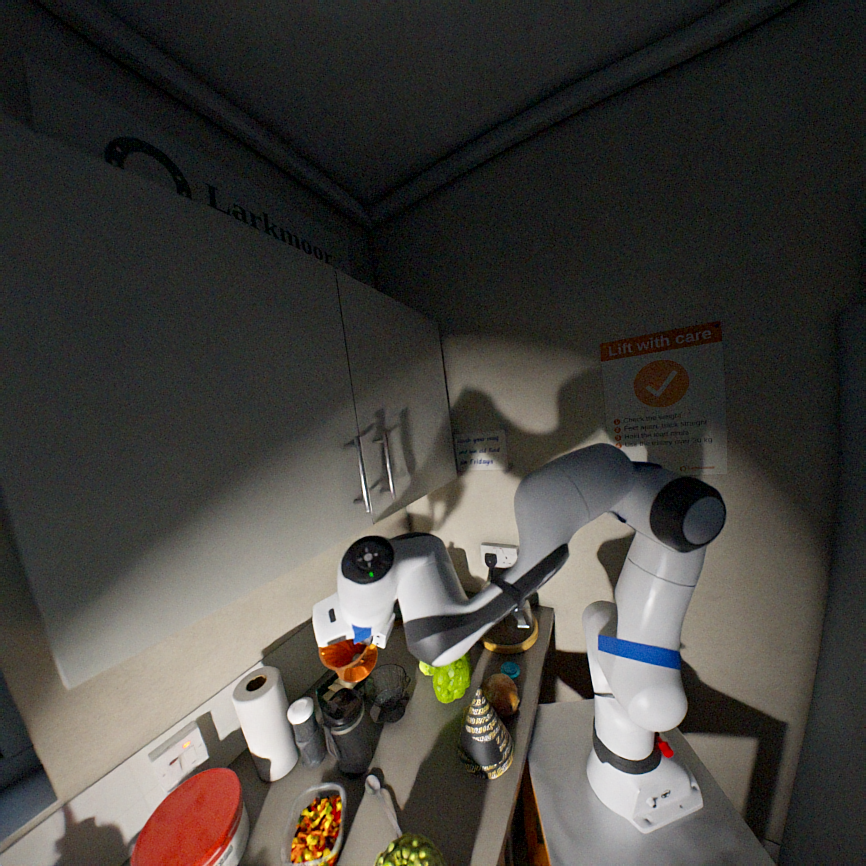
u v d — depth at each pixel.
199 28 0.473
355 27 0.522
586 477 0.379
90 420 0.279
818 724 0.610
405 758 0.577
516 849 0.895
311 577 0.836
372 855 0.419
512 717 0.637
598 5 0.508
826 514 0.601
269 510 0.453
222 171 0.654
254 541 0.428
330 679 0.743
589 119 0.716
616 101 0.675
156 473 0.329
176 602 0.335
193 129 0.594
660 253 0.698
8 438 0.226
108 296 0.293
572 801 0.507
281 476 0.476
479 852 0.410
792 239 0.558
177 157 0.566
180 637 0.546
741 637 0.724
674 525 0.345
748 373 0.647
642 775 0.462
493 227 0.907
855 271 0.512
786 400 0.615
